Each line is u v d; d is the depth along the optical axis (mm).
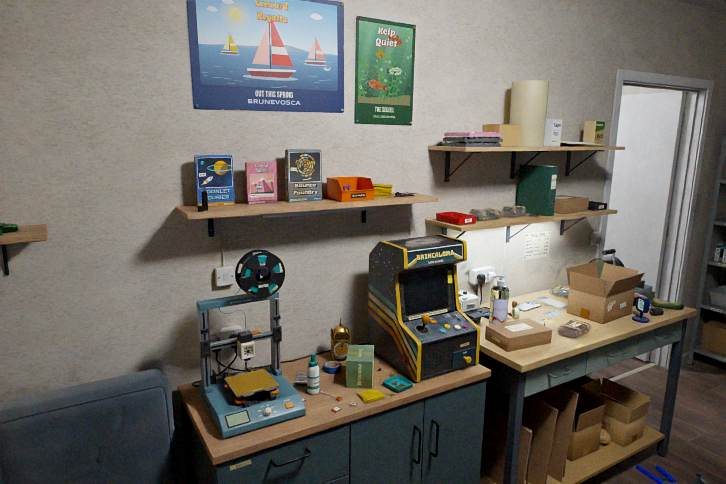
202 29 1730
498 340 2123
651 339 2487
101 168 1651
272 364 1874
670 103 3621
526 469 2384
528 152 2668
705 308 3802
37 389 1673
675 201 3692
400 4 2111
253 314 2024
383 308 2078
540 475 2317
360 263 2246
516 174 2652
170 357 1883
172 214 1793
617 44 2881
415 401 1874
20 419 1494
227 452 1502
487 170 2540
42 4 1493
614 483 2579
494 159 2551
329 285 2184
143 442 1669
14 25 1468
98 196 1661
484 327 2339
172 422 1749
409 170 2291
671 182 3675
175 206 1793
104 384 1659
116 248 1719
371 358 1889
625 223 4025
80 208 1641
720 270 4055
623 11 2855
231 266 1926
